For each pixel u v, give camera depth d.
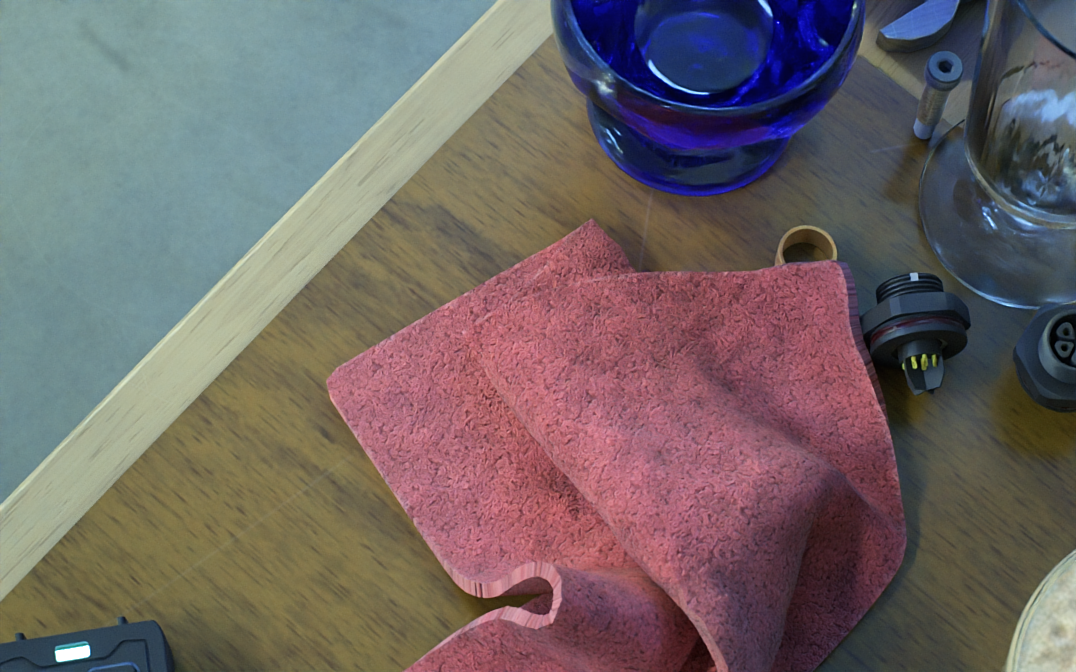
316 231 0.751
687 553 0.666
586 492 0.688
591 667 0.665
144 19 1.757
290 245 0.749
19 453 1.630
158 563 0.709
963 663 0.702
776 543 0.678
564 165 0.760
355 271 0.745
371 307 0.740
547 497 0.714
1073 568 0.581
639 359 0.712
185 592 0.705
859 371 0.723
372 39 1.754
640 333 0.719
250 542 0.712
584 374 0.704
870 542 0.705
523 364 0.709
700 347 0.724
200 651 0.699
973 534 0.717
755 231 0.752
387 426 0.722
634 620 0.660
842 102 0.770
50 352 1.658
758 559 0.674
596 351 0.710
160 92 1.735
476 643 0.677
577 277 0.733
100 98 1.732
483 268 0.746
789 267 0.732
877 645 0.704
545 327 0.715
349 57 1.748
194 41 1.751
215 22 1.757
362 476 0.720
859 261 0.749
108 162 1.713
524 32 0.779
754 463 0.687
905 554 0.714
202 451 0.722
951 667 0.701
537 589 0.678
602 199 0.755
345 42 1.752
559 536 0.708
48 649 0.675
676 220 0.753
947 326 0.712
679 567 0.665
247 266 0.746
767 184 0.759
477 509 0.712
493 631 0.673
